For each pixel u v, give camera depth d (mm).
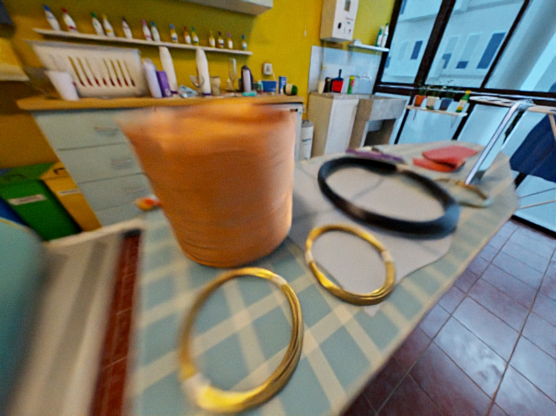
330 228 257
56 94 1094
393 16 2401
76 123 992
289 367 133
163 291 181
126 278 1184
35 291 175
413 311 176
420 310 179
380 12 2306
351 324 164
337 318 168
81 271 206
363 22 2247
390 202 329
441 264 223
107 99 1023
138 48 1371
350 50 2318
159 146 128
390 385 824
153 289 183
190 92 1304
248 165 148
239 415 118
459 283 1258
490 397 806
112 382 793
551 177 1384
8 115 1206
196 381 124
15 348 139
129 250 1364
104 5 1204
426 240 254
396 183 385
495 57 1768
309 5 1845
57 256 217
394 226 246
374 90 2832
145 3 1290
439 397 799
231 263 202
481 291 1218
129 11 1270
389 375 852
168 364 137
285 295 182
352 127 2454
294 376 134
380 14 2320
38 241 224
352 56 2380
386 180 399
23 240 199
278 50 1887
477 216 307
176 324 158
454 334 1002
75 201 1330
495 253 1497
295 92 1601
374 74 2726
